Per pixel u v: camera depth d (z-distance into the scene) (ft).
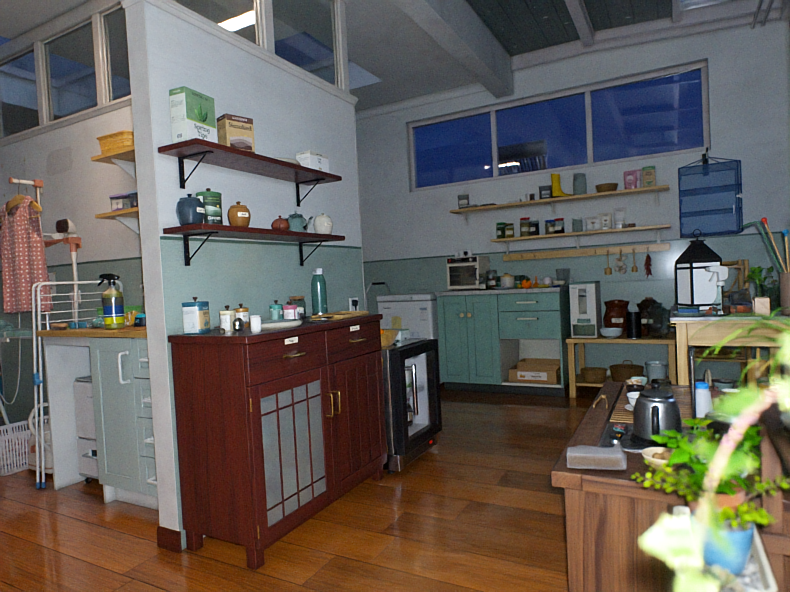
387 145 17.290
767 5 11.959
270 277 7.996
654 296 13.741
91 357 7.882
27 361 11.775
